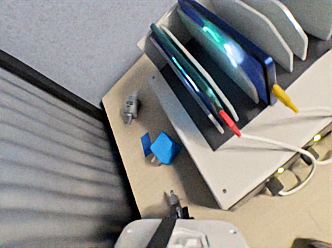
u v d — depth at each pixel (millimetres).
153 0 395
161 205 297
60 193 275
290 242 200
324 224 192
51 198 252
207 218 257
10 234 194
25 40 331
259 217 226
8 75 322
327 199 197
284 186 222
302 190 210
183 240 136
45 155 289
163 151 290
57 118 368
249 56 166
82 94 463
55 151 318
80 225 265
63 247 221
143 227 156
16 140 264
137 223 164
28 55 349
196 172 285
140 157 349
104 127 510
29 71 352
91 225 281
